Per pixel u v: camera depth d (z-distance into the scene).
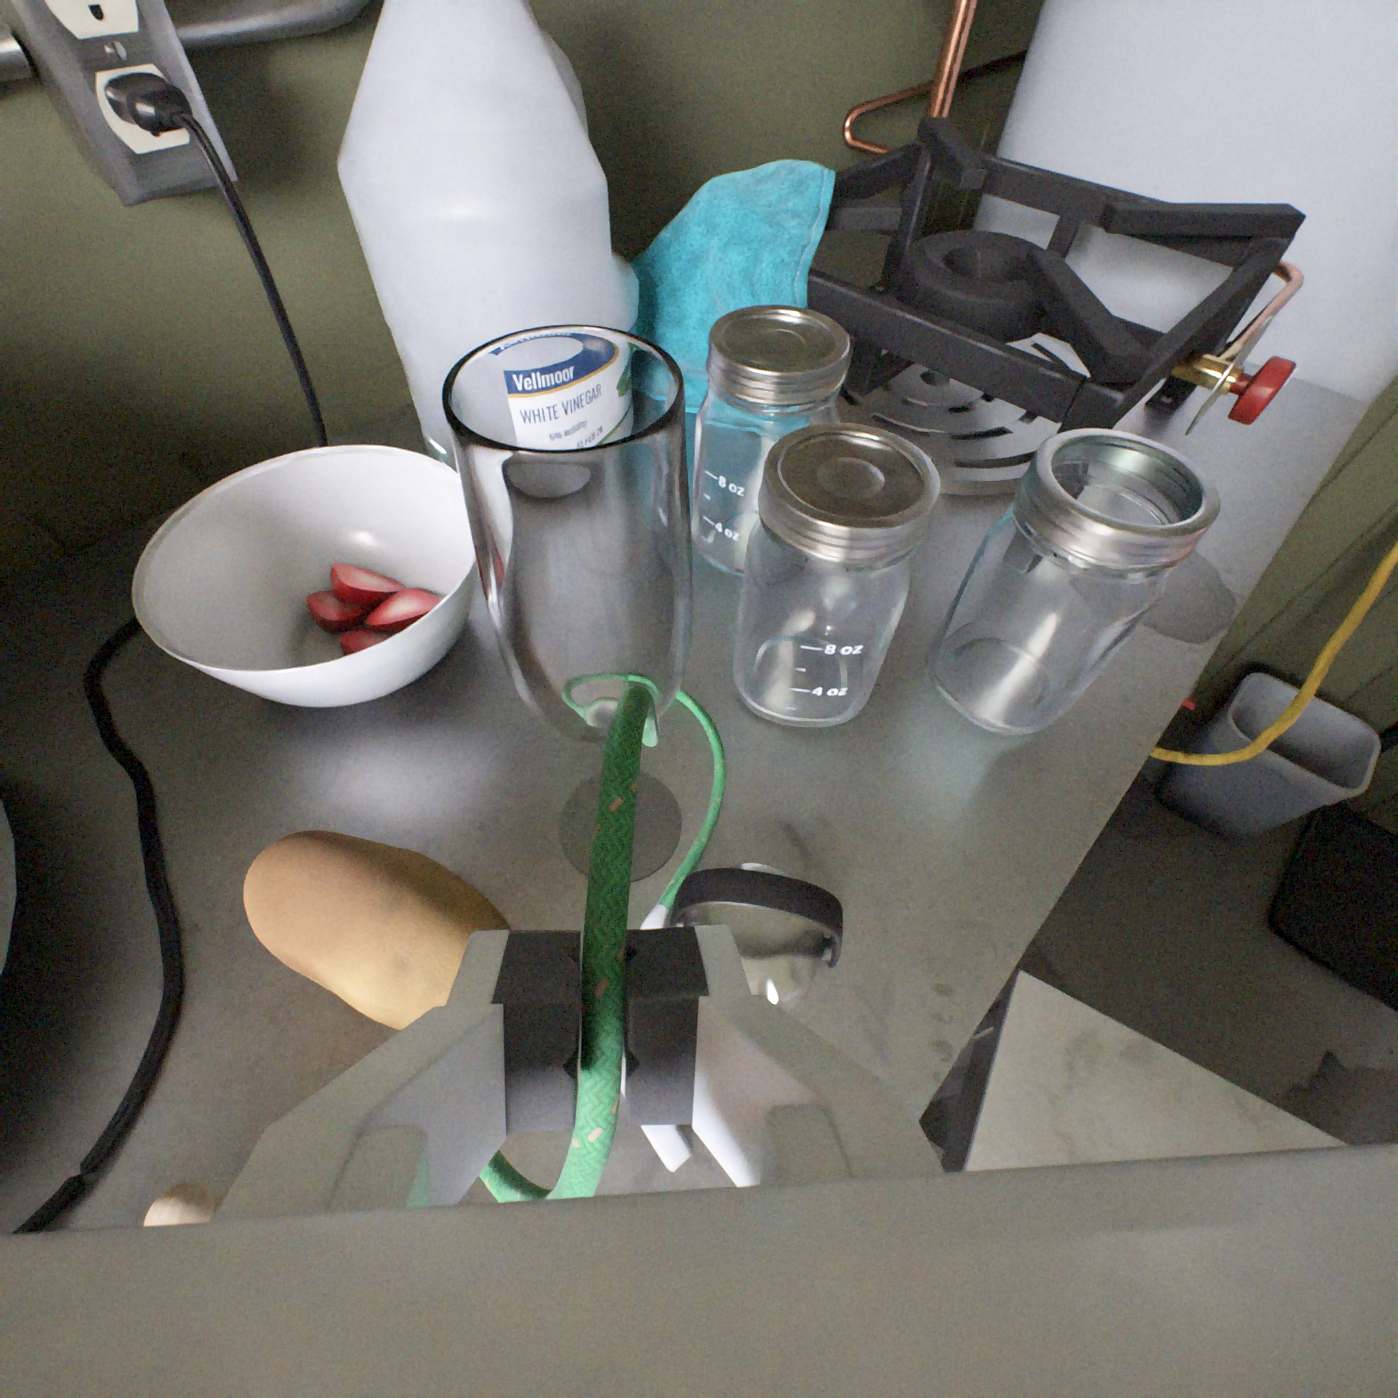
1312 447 0.512
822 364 0.316
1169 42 0.545
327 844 0.247
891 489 0.264
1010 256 0.489
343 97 0.393
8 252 0.332
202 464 0.448
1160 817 1.321
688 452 0.496
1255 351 0.639
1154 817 1.321
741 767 0.337
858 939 0.287
